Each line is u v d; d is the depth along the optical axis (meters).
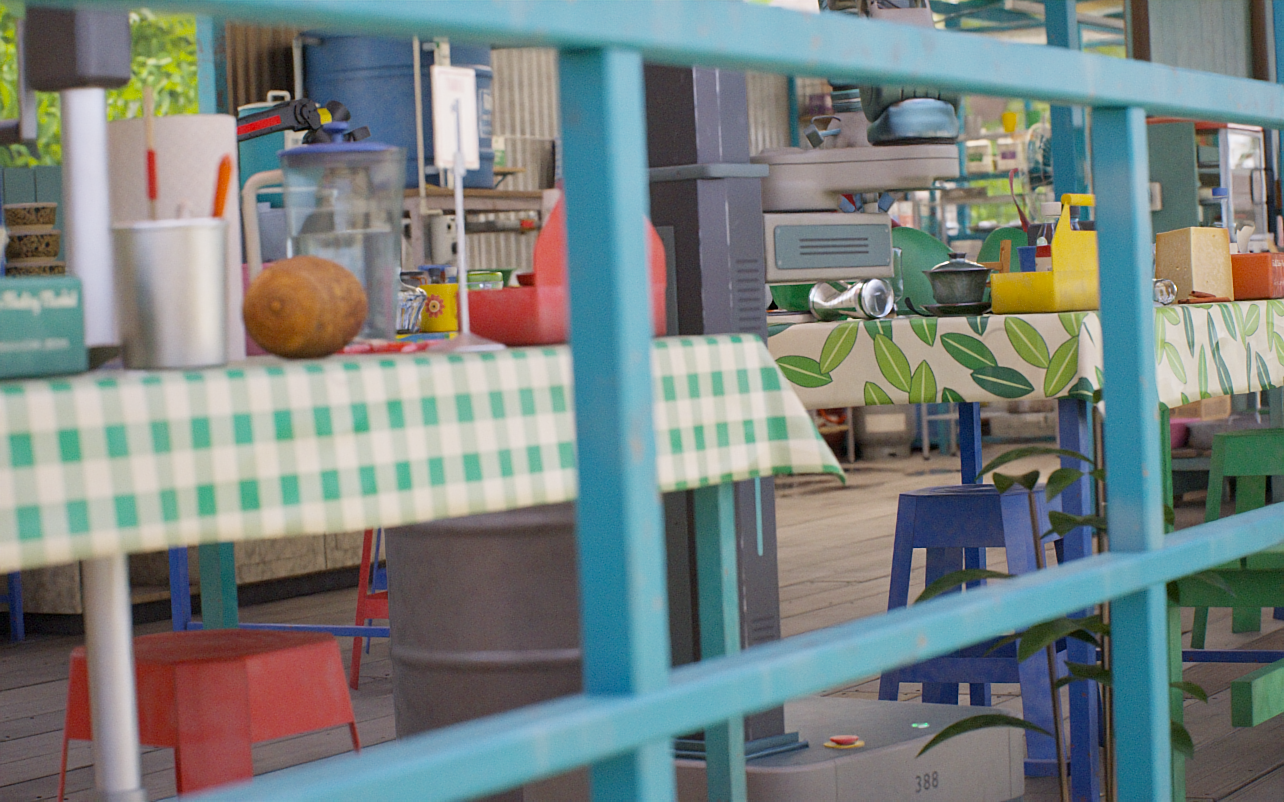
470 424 2.435
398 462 2.340
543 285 2.692
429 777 1.546
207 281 2.233
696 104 3.296
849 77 2.079
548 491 2.530
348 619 7.493
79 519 2.000
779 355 3.896
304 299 2.420
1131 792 2.547
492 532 4.261
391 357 2.415
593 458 1.759
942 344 3.776
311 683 2.876
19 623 7.218
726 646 2.881
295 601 8.040
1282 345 4.400
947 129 3.498
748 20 1.888
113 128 2.676
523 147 12.100
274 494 2.198
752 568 3.306
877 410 13.682
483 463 2.443
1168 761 2.563
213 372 2.153
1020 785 3.533
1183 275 4.457
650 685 1.764
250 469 2.176
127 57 2.562
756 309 3.319
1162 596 2.557
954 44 2.178
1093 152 2.540
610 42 1.738
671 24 1.799
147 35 23.604
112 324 2.561
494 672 4.271
